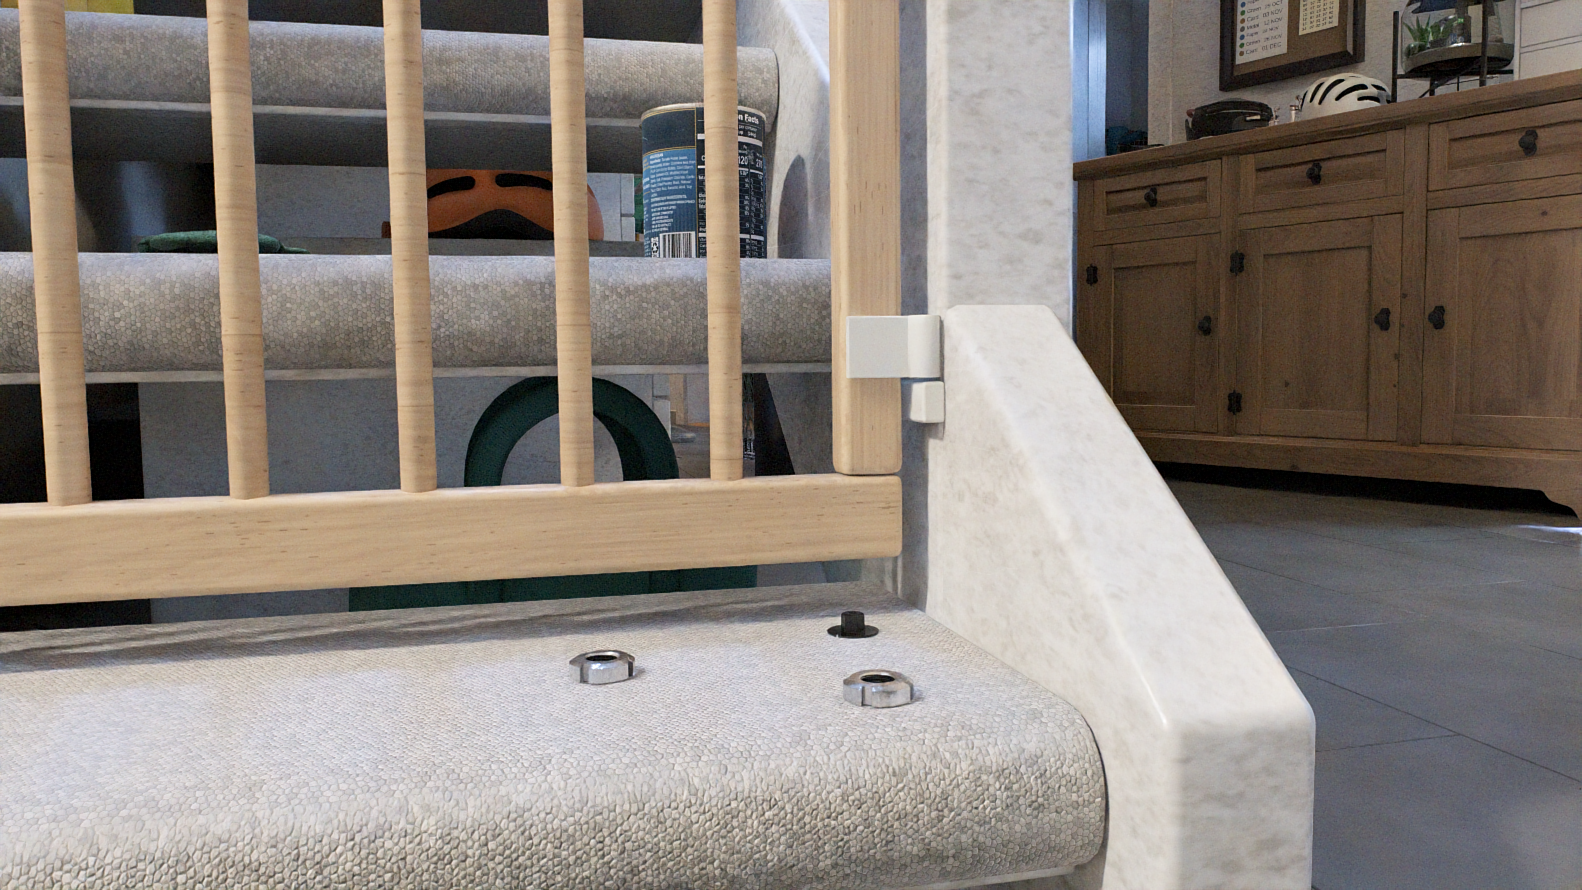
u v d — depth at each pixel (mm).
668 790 361
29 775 351
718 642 510
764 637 518
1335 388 2460
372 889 335
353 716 408
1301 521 2103
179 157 972
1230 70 3069
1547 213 2109
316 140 908
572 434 513
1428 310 2292
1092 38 4549
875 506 547
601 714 407
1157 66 3263
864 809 372
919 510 572
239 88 471
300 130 868
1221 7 3073
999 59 533
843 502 543
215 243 571
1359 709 986
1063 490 441
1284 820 370
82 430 469
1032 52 537
